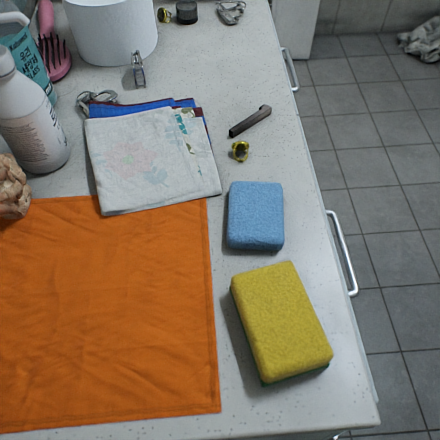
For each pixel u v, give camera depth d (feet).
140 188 1.625
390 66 6.252
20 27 1.735
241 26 2.333
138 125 1.831
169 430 1.163
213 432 1.160
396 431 3.433
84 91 1.938
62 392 1.221
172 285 1.414
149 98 1.983
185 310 1.363
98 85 2.042
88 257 1.480
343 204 4.772
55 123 1.604
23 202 1.565
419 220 4.636
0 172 1.412
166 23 2.356
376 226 4.594
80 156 1.768
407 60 6.332
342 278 1.494
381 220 4.640
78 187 1.670
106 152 1.726
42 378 1.244
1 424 1.175
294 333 1.206
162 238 1.522
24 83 1.448
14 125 1.478
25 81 1.455
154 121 1.846
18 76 1.432
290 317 1.233
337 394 1.214
